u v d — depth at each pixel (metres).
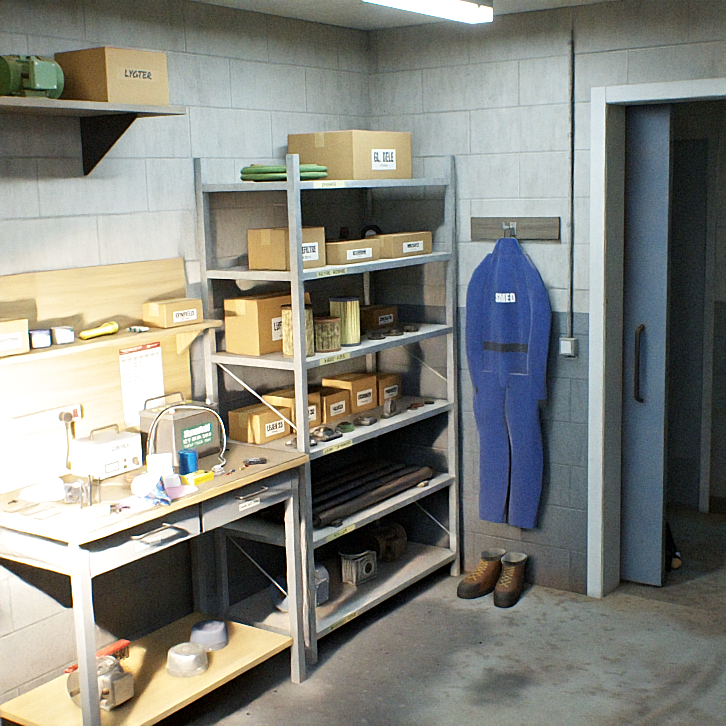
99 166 3.906
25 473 3.713
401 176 4.765
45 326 3.737
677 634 4.544
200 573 4.415
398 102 5.161
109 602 4.101
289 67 4.739
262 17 4.570
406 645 4.509
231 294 4.538
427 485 5.042
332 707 3.993
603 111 4.589
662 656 4.341
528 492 4.989
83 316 3.871
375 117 5.246
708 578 5.162
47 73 3.346
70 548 3.244
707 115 5.830
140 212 4.085
